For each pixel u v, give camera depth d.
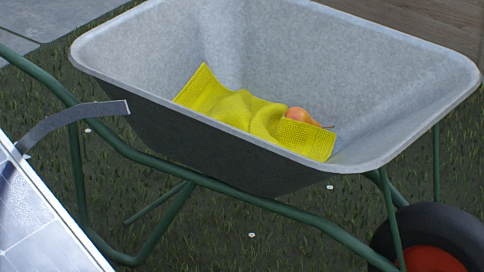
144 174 3.477
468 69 2.853
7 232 2.466
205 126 2.680
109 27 2.974
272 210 2.838
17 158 2.564
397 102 2.967
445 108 2.683
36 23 4.243
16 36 4.159
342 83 3.055
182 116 2.710
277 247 3.221
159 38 3.086
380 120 2.976
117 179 3.462
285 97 3.140
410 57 2.958
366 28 3.019
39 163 3.483
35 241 2.489
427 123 2.628
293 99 3.128
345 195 3.430
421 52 2.942
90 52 2.915
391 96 2.983
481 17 3.966
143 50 3.043
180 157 2.889
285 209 2.823
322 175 2.580
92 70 2.778
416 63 2.950
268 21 3.164
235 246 3.219
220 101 3.080
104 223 3.285
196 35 3.180
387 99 2.989
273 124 3.067
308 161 2.492
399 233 2.779
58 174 3.473
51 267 2.476
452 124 3.767
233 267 3.144
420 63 2.944
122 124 3.708
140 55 3.034
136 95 2.768
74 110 2.426
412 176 3.520
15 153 2.568
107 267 2.537
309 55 3.102
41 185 2.560
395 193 2.934
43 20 4.264
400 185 3.479
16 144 2.590
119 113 2.347
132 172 3.493
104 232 3.251
